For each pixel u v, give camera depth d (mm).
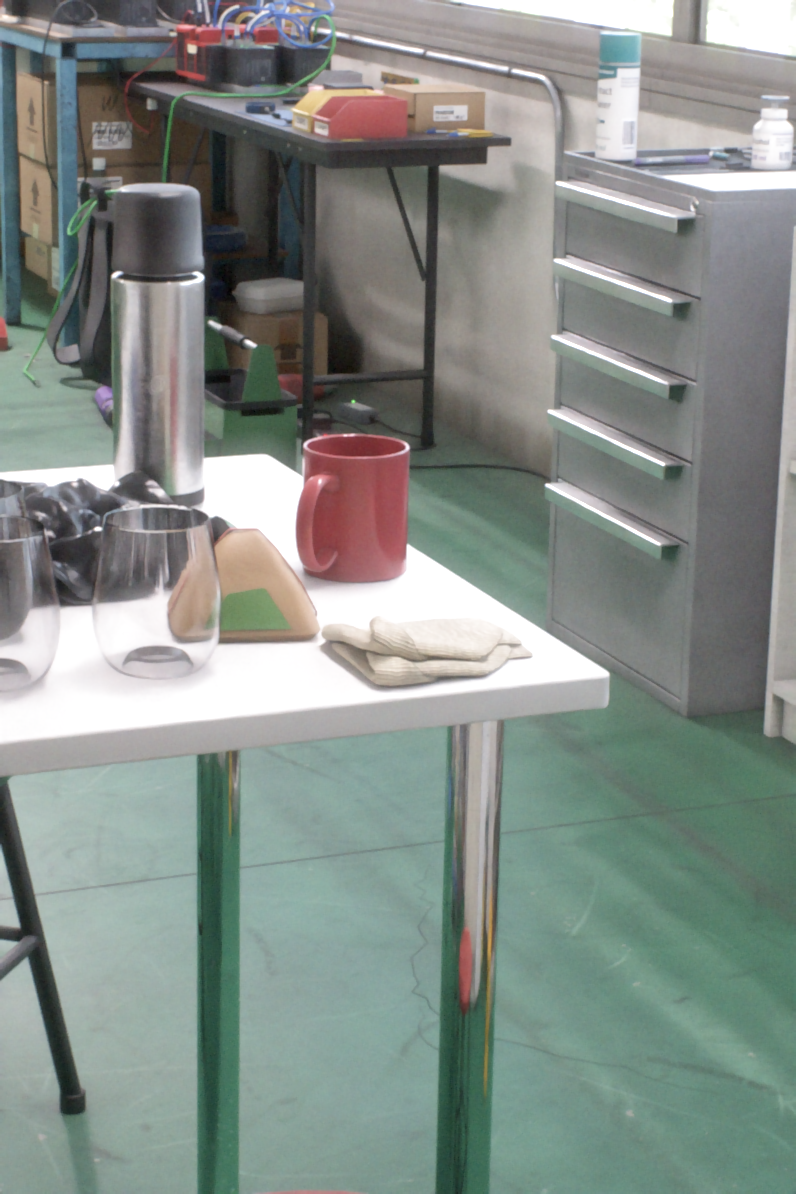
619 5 8390
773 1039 2980
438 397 6075
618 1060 2921
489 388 5808
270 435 5404
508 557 4947
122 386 2191
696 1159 2705
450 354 5990
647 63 5069
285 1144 2719
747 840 3571
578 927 3275
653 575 4121
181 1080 2853
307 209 5576
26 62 9170
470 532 5118
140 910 3299
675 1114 2800
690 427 3969
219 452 5394
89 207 6348
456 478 5545
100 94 6644
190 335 2181
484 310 5797
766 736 3987
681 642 4054
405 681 1770
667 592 4083
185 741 1704
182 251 2159
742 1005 3065
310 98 5544
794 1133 2764
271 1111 2788
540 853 3510
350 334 6552
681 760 3876
